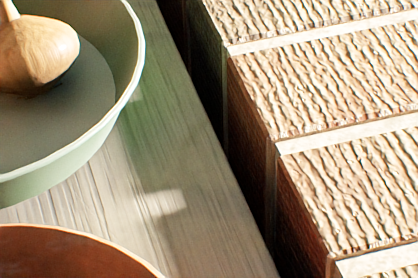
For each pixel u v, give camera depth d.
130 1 0.578
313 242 0.438
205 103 0.586
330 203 0.443
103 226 0.460
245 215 0.463
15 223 0.463
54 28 0.500
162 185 0.477
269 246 0.517
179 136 0.500
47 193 0.475
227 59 0.515
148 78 0.531
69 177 0.482
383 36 0.523
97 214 0.465
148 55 0.544
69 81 0.528
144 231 0.458
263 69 0.507
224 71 0.535
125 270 0.410
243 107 0.503
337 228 0.433
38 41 0.492
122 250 0.413
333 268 0.428
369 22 0.537
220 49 0.528
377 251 0.429
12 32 0.496
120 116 0.511
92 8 0.546
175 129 0.503
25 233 0.422
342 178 0.454
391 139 0.470
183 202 0.469
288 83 0.499
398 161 0.460
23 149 0.494
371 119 0.483
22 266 0.424
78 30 0.555
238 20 0.537
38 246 0.422
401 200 0.444
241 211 0.464
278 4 0.545
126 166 0.486
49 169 0.460
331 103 0.488
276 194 0.479
